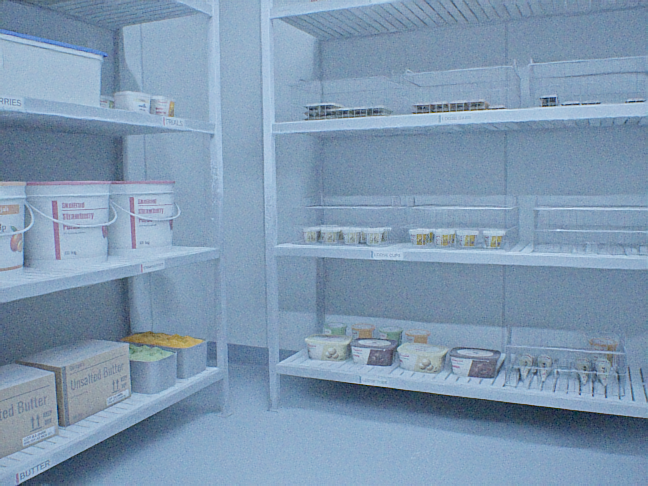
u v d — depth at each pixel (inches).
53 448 66.63
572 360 96.93
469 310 104.95
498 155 100.58
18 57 63.52
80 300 95.43
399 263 109.34
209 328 127.62
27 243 72.68
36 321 87.80
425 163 105.73
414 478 75.39
